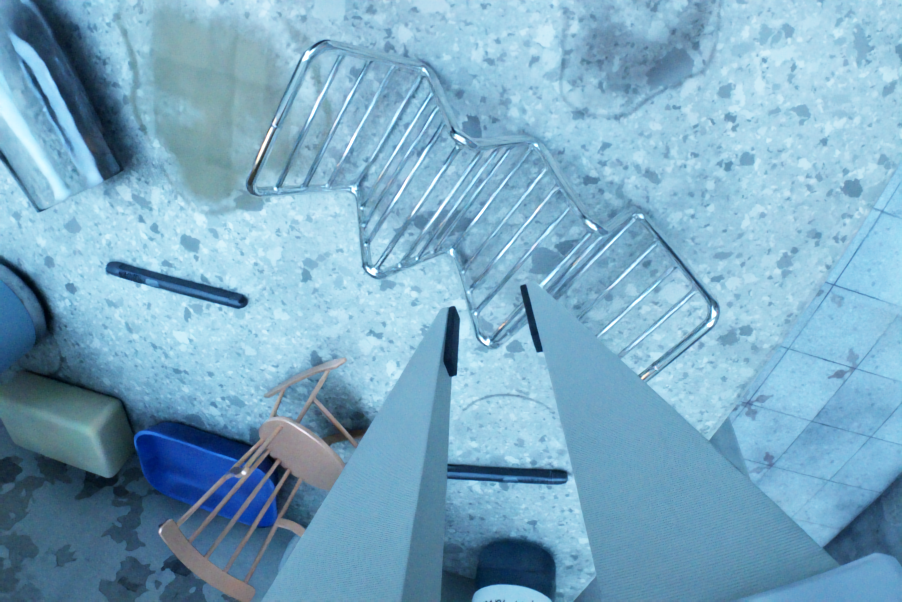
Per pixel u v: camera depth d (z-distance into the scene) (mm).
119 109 284
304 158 276
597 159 246
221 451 386
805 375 1255
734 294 264
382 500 82
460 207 272
